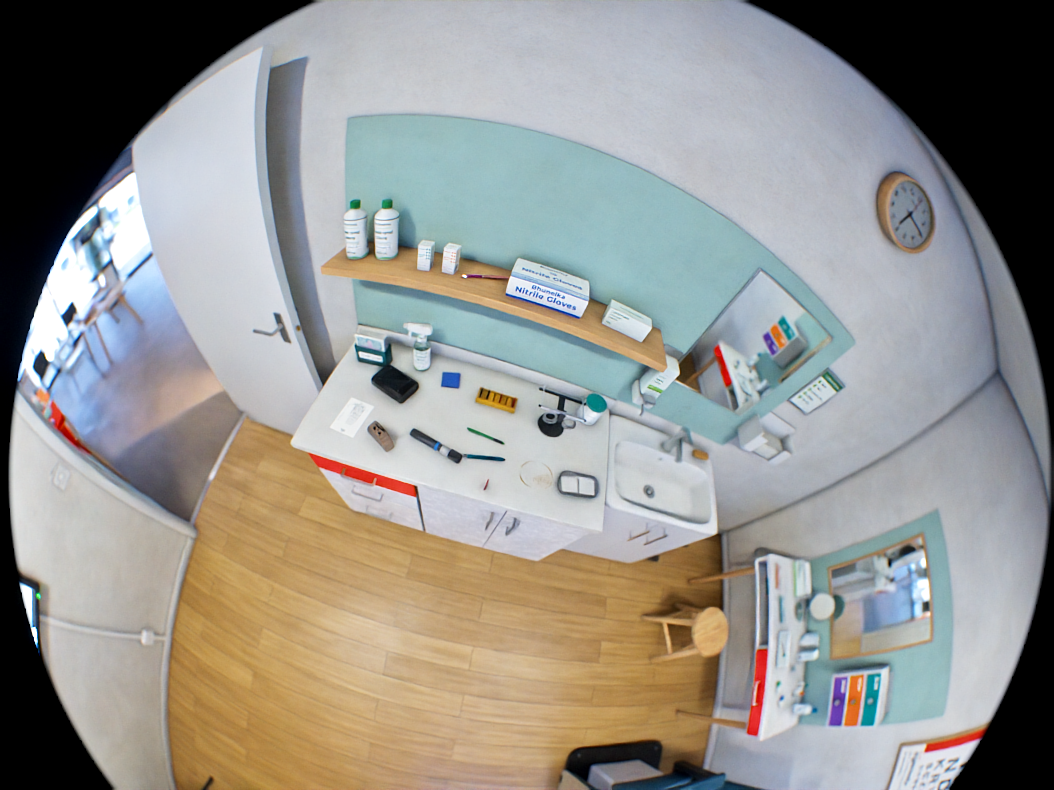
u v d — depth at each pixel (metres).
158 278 1.639
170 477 1.205
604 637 1.695
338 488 1.214
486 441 1.037
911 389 0.613
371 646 1.335
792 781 0.740
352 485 1.133
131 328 1.291
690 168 0.428
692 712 1.590
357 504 1.378
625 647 1.698
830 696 0.799
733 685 1.591
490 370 1.175
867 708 0.555
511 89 0.320
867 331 0.566
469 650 1.475
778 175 0.341
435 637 1.456
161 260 0.419
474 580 1.645
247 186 0.333
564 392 1.226
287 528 1.431
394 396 0.973
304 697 1.087
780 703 0.987
